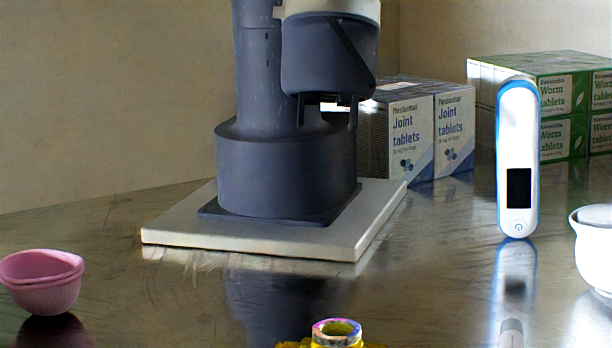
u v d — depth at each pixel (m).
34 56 1.872
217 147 0.847
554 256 0.764
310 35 0.684
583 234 0.658
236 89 0.842
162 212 0.914
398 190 0.914
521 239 0.807
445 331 0.635
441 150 0.994
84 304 0.697
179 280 0.740
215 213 0.843
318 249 0.772
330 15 0.672
